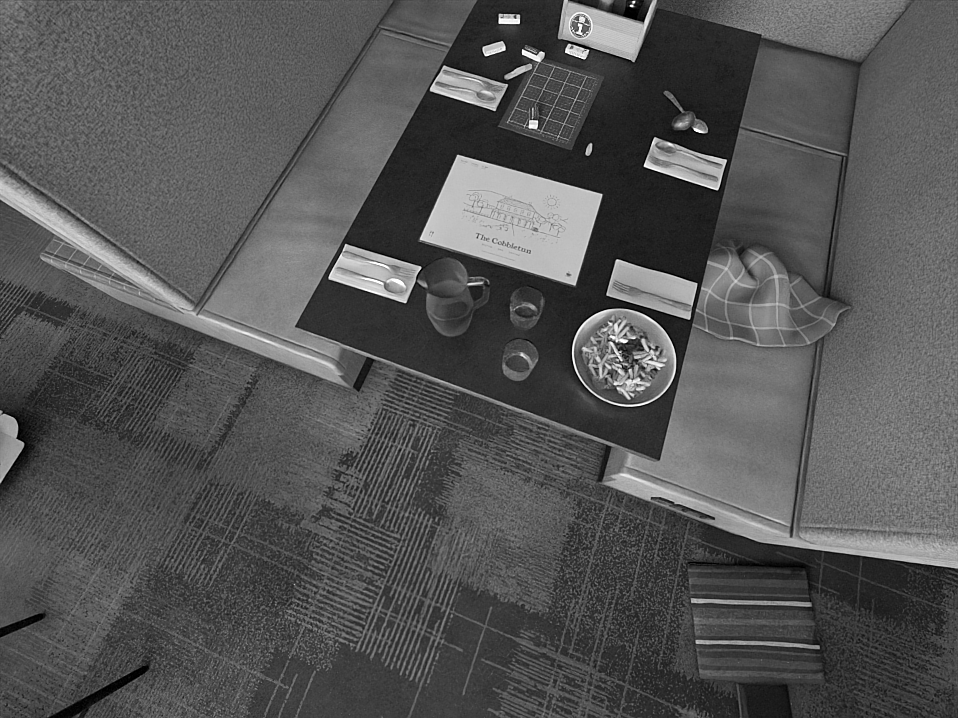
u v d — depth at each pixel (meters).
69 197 0.902
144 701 1.392
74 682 1.407
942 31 1.257
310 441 1.659
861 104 1.566
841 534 0.993
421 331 1.006
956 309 0.905
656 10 1.357
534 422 1.687
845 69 1.698
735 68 1.279
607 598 1.493
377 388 1.727
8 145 0.785
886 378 1.021
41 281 1.870
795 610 1.468
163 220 1.124
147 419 1.682
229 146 1.242
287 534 1.553
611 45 1.271
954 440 0.814
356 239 1.085
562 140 1.186
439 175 1.149
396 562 1.526
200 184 1.193
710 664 1.416
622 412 0.948
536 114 1.195
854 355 1.154
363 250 1.071
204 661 1.428
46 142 0.835
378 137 1.578
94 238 0.977
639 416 0.946
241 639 1.448
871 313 1.145
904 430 0.925
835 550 1.110
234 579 1.506
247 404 1.703
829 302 1.318
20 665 1.421
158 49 0.970
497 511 1.582
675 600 1.493
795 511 1.173
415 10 1.792
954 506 0.774
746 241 1.444
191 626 1.459
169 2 0.959
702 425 1.249
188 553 1.531
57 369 1.744
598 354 0.949
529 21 1.338
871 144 1.410
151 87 0.982
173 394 1.714
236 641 1.446
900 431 0.934
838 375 1.190
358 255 1.061
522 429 1.678
